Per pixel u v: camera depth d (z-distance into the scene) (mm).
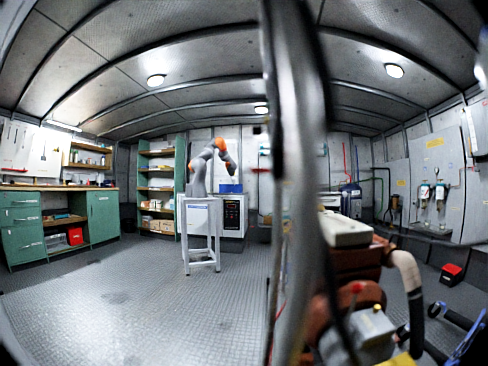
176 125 2799
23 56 423
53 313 491
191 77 1566
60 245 1364
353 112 1982
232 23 905
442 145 988
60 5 314
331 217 890
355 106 1815
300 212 150
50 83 931
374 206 2496
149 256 2021
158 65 1299
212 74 1542
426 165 1278
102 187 2175
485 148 336
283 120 192
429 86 856
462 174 706
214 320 982
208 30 934
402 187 1760
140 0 594
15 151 898
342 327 159
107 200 2224
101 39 792
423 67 681
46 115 1294
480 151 400
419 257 1252
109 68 1113
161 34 938
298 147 154
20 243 726
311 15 192
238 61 1341
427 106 1125
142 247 2301
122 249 2090
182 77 1547
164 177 3169
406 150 1678
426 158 1273
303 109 152
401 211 1639
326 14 708
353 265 572
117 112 2011
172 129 3083
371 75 1158
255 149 2987
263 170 363
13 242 633
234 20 877
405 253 463
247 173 2986
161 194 3160
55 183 1676
